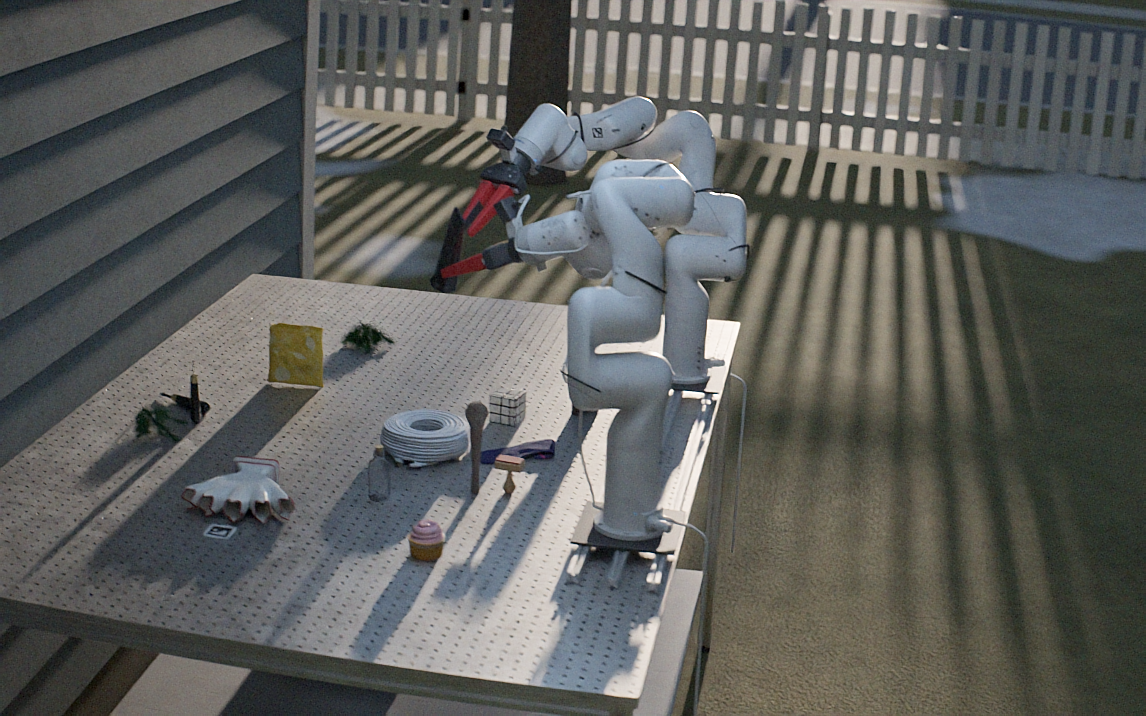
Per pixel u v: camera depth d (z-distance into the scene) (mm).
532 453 3141
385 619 2452
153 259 3765
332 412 3266
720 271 3517
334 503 2840
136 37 3540
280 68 4579
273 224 4665
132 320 3672
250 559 2585
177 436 3049
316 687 3486
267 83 4474
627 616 2547
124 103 3488
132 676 3753
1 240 2971
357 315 3897
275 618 2403
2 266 2976
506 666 2351
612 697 2306
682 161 3633
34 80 3043
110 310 3519
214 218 4164
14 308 3027
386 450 3069
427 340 3767
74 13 3185
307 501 2835
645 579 2683
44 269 3161
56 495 2716
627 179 2762
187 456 2962
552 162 3381
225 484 2759
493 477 3033
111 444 2970
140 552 2553
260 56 4409
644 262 2701
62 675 3334
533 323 3966
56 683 3301
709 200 3574
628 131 3525
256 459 2855
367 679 2342
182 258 3947
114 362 3568
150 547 2576
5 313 2988
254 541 2652
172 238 3882
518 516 2875
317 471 2969
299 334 3358
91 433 3008
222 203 4220
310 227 4989
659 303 2726
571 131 3363
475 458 2932
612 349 3829
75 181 3276
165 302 3871
